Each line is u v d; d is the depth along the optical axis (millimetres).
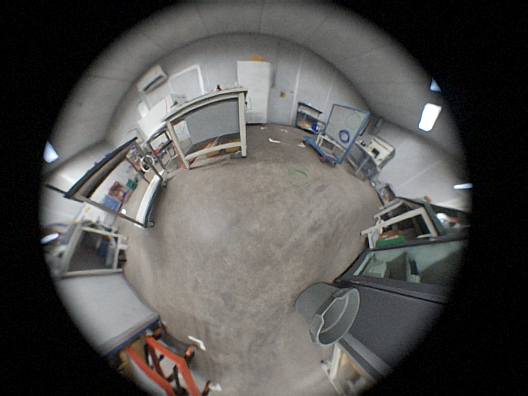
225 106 333
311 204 613
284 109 1458
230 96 238
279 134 1329
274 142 1082
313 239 488
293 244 482
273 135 1261
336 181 782
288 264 423
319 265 390
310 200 629
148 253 286
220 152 931
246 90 198
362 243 370
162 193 656
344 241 442
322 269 368
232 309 238
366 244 342
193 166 830
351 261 320
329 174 828
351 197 682
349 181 851
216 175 732
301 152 998
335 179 799
